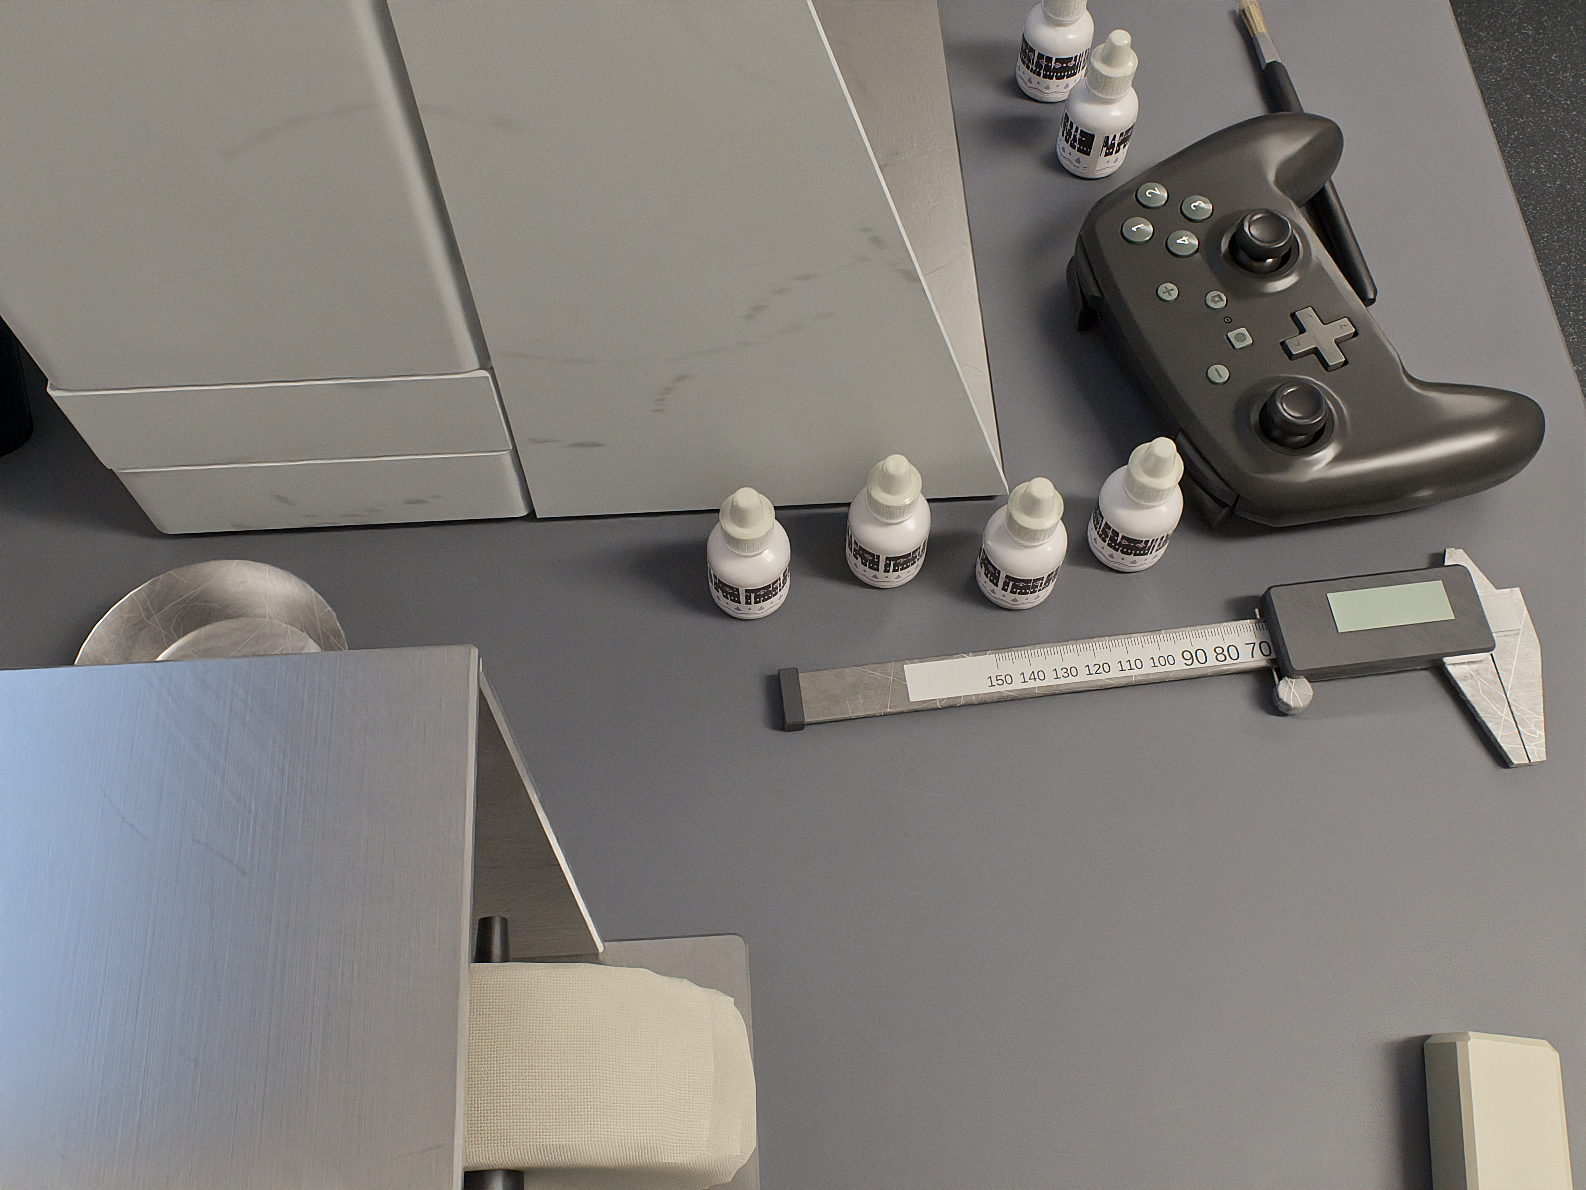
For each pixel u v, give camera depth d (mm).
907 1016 425
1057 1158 409
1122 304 492
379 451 447
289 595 462
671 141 340
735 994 423
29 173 337
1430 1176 407
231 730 243
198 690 246
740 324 402
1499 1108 394
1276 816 451
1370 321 482
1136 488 453
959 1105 414
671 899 439
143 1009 224
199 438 435
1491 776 457
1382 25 590
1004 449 505
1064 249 542
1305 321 482
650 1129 258
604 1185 302
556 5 305
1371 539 491
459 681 247
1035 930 435
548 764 456
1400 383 472
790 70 324
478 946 305
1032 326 527
